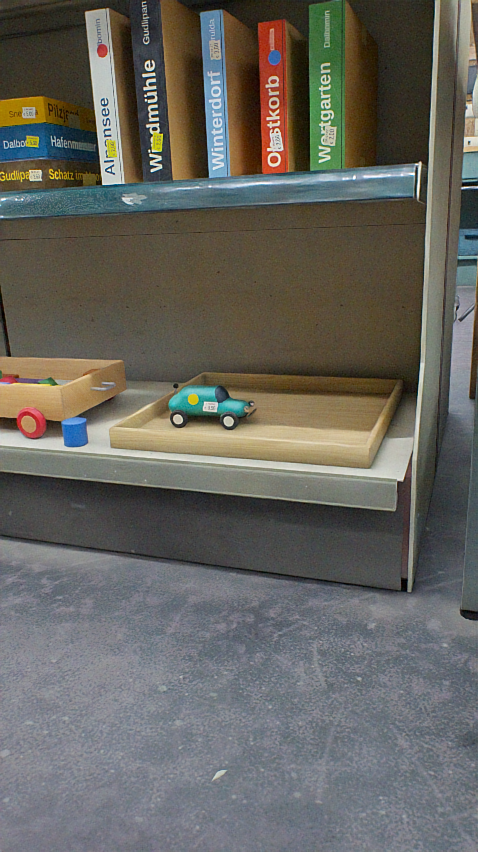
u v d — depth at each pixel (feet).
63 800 2.160
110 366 4.173
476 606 2.967
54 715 2.534
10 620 3.158
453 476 4.576
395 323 4.281
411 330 4.261
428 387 3.392
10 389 3.803
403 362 4.340
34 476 3.774
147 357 4.968
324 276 4.342
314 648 2.849
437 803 2.083
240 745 2.348
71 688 2.677
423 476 3.472
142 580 3.451
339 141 3.070
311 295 4.409
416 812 2.056
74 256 4.914
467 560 2.915
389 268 4.190
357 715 2.461
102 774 2.254
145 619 3.114
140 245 4.710
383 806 2.082
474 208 16.133
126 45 3.346
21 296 5.177
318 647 2.854
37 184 3.644
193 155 3.514
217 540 3.488
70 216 3.450
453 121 3.895
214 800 2.133
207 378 4.672
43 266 5.029
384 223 4.118
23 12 4.117
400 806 2.079
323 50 2.977
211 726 2.442
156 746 2.362
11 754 2.358
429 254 2.917
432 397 3.749
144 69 3.188
